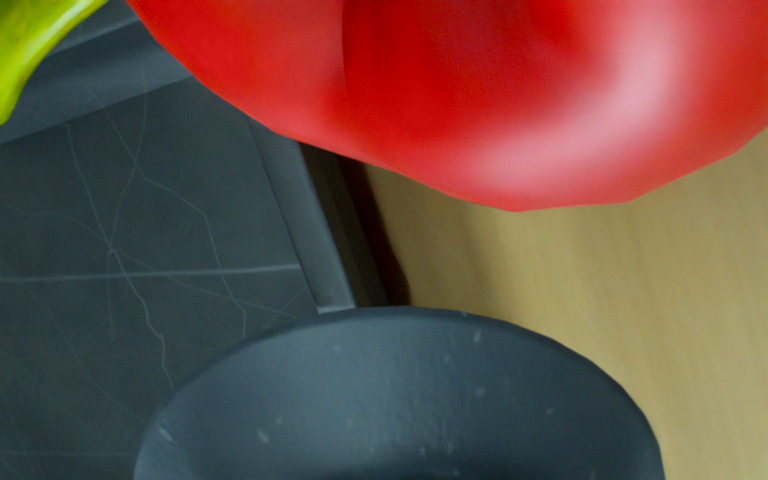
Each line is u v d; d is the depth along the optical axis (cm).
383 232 19.1
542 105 10.8
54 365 21.9
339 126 12.4
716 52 10.0
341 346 5.5
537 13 10.6
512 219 18.2
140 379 21.2
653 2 9.7
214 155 19.4
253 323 20.0
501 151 11.1
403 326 5.5
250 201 19.4
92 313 21.2
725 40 9.9
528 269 18.4
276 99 12.5
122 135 20.0
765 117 11.1
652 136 10.7
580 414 5.7
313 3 12.0
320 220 16.7
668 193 17.2
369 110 11.9
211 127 19.3
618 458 5.8
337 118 12.3
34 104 20.2
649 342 18.0
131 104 19.7
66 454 22.4
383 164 12.7
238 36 12.2
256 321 20.0
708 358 17.7
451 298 19.0
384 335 5.5
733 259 17.2
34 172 20.9
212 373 5.7
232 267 19.9
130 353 21.2
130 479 22.0
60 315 21.5
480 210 18.4
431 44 11.1
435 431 5.5
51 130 20.5
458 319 5.5
